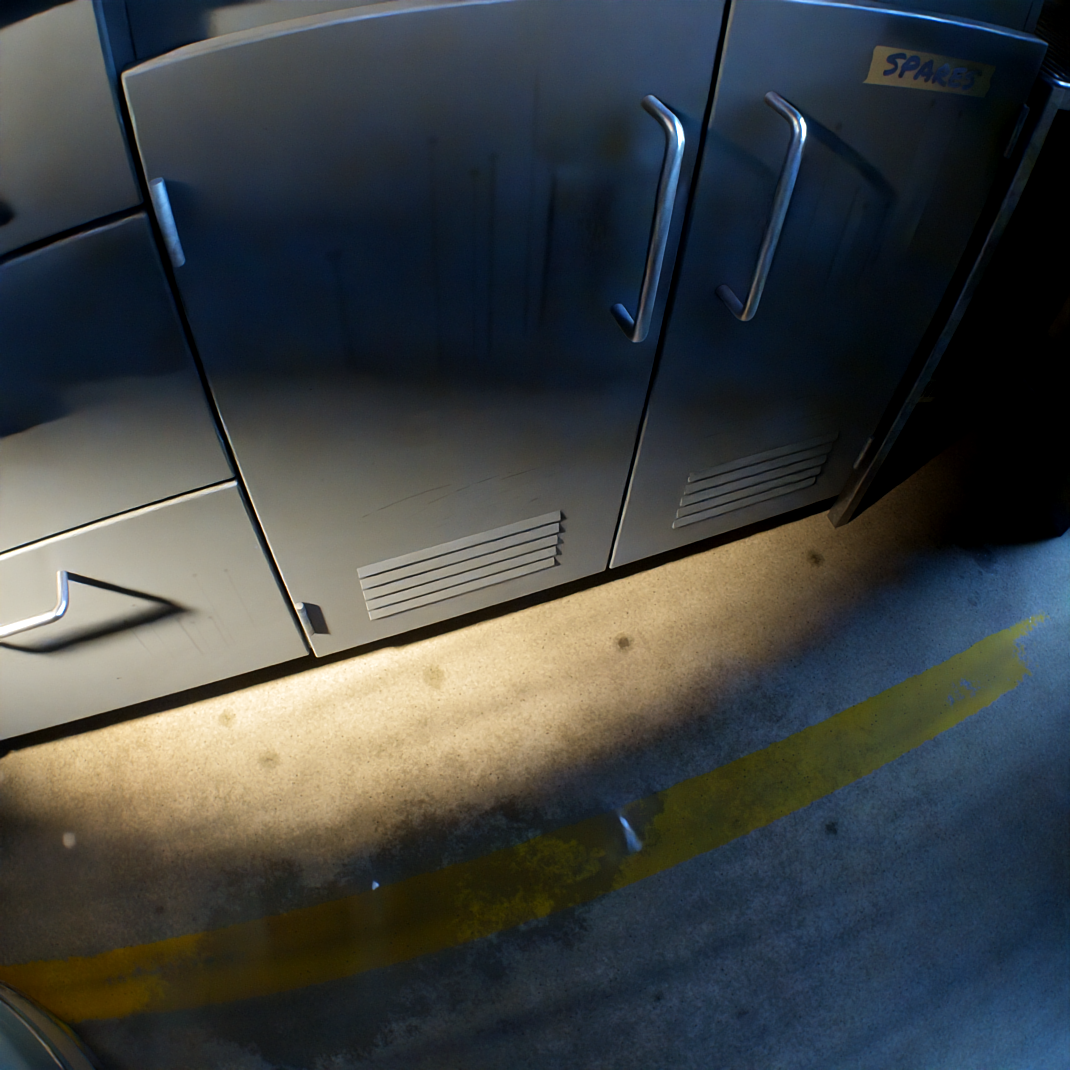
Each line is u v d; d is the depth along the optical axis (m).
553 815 0.902
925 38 0.454
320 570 0.739
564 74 0.416
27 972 0.719
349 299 0.501
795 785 0.930
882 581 1.098
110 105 0.324
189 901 0.807
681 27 0.408
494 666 1.003
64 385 0.454
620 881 0.860
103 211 0.373
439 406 0.619
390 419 0.610
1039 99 0.552
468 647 1.015
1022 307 1.178
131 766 0.891
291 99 0.369
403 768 0.923
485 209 0.482
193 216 0.403
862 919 0.832
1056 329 1.115
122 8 0.298
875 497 1.181
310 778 0.907
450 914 0.830
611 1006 0.777
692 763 0.943
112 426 0.501
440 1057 0.734
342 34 0.348
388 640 1.014
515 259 0.525
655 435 0.761
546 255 0.532
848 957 0.806
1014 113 0.540
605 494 0.815
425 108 0.406
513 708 0.973
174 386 0.498
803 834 0.894
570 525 0.839
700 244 0.572
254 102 0.361
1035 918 0.816
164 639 0.732
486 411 0.645
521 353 0.604
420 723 0.956
